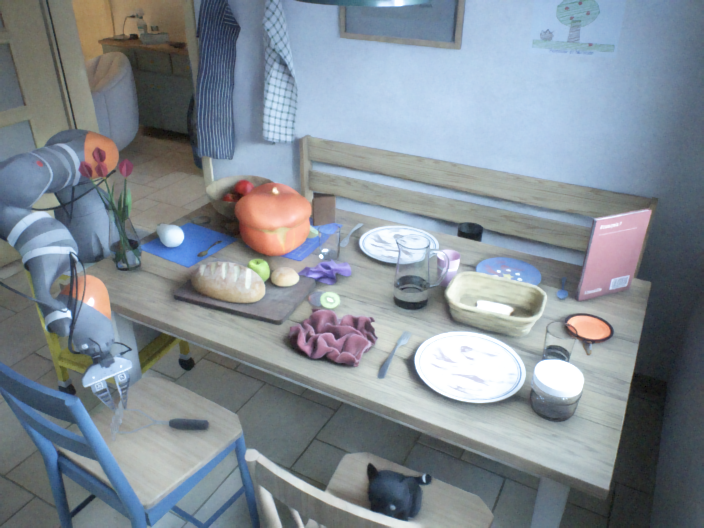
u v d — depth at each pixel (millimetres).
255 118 2901
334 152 2711
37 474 2137
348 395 1430
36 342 2799
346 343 1519
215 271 1719
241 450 1758
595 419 1352
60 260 1603
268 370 1534
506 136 2350
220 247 2041
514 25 2160
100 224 2115
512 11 2143
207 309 1719
